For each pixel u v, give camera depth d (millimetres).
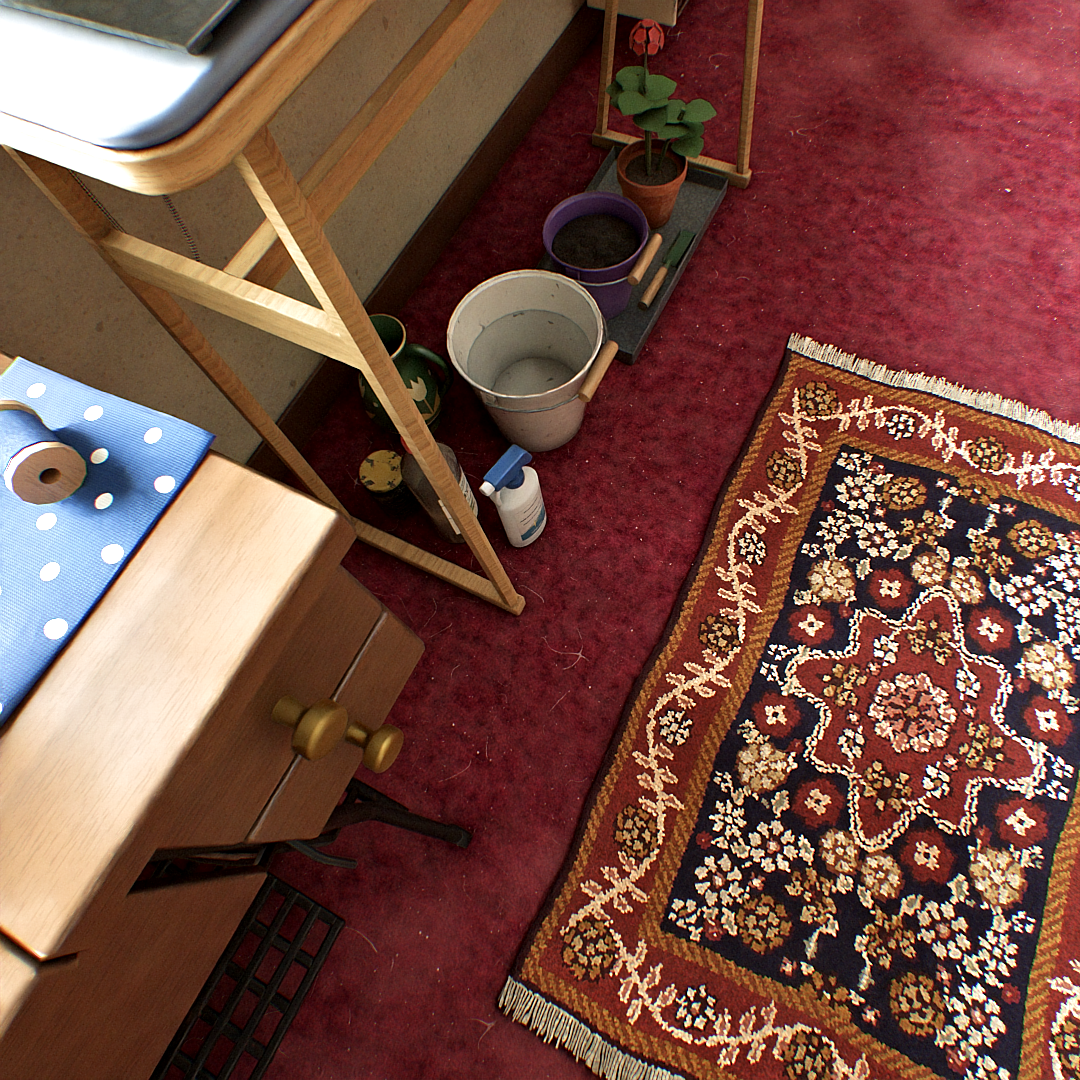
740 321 1248
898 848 896
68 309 749
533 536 1087
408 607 1079
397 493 1085
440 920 906
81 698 261
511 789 963
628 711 983
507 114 1381
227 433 1036
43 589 278
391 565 1109
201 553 282
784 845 907
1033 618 998
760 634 1017
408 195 1206
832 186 1359
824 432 1140
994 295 1230
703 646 1013
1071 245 1261
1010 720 944
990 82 1440
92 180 719
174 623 271
